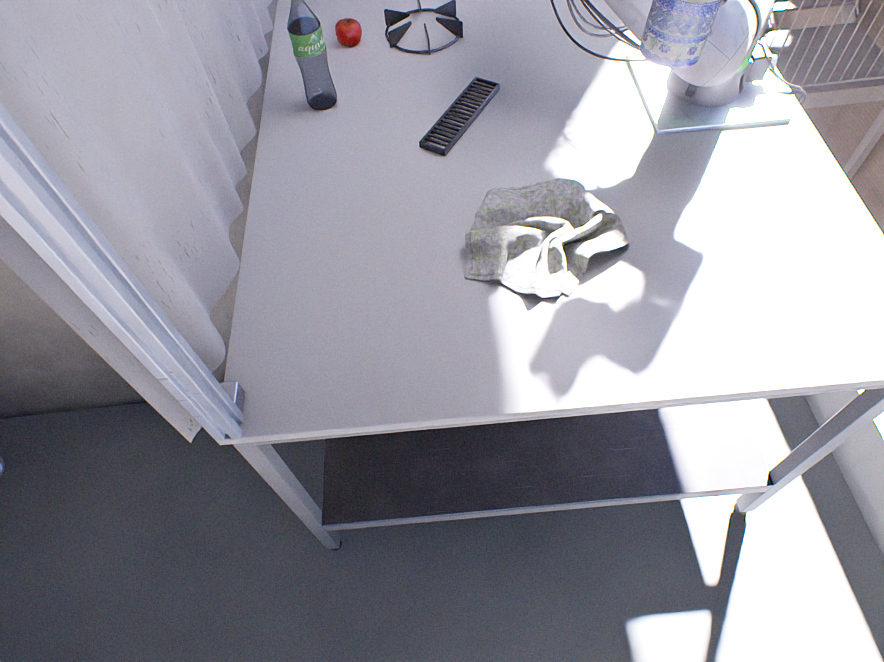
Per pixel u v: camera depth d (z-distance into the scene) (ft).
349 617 4.749
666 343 3.085
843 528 4.901
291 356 3.173
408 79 4.435
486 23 4.779
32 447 5.721
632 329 3.143
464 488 4.484
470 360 3.097
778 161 3.753
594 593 4.742
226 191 3.590
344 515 4.425
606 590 4.749
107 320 2.047
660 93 4.127
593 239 3.391
